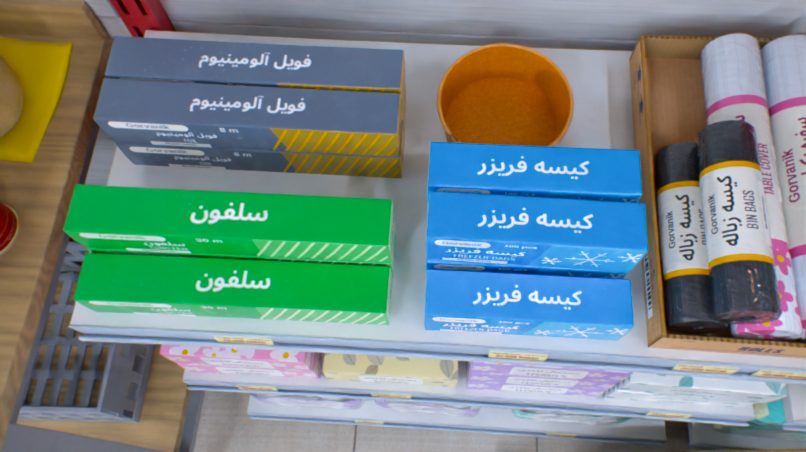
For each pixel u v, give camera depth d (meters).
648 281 0.715
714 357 0.703
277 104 0.707
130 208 0.666
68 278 1.444
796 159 0.718
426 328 0.710
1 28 0.908
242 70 0.723
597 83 0.827
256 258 0.701
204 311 0.702
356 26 0.876
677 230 0.695
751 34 0.850
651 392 0.953
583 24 0.847
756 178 0.661
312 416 1.414
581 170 0.647
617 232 0.623
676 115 0.799
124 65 0.727
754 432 1.291
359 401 1.342
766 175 0.705
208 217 0.661
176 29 0.909
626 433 1.394
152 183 0.786
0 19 0.891
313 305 0.678
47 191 0.833
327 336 0.717
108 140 1.215
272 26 0.891
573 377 0.887
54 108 0.873
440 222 0.629
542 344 0.710
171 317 0.727
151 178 0.789
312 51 0.731
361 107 0.704
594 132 0.802
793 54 0.759
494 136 0.793
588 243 0.619
